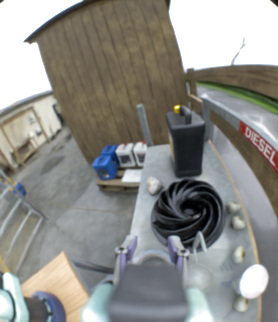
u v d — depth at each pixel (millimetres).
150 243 321
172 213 294
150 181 463
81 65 1185
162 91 1326
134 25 794
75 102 1564
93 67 1205
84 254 960
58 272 290
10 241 1104
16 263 796
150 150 727
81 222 1296
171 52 978
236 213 297
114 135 1863
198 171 460
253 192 948
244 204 906
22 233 1239
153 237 334
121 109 1571
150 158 663
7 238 1156
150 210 416
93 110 1630
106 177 1564
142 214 411
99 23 772
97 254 949
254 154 288
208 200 291
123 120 1676
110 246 1002
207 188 321
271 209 702
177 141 394
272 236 520
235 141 415
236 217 262
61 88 1416
